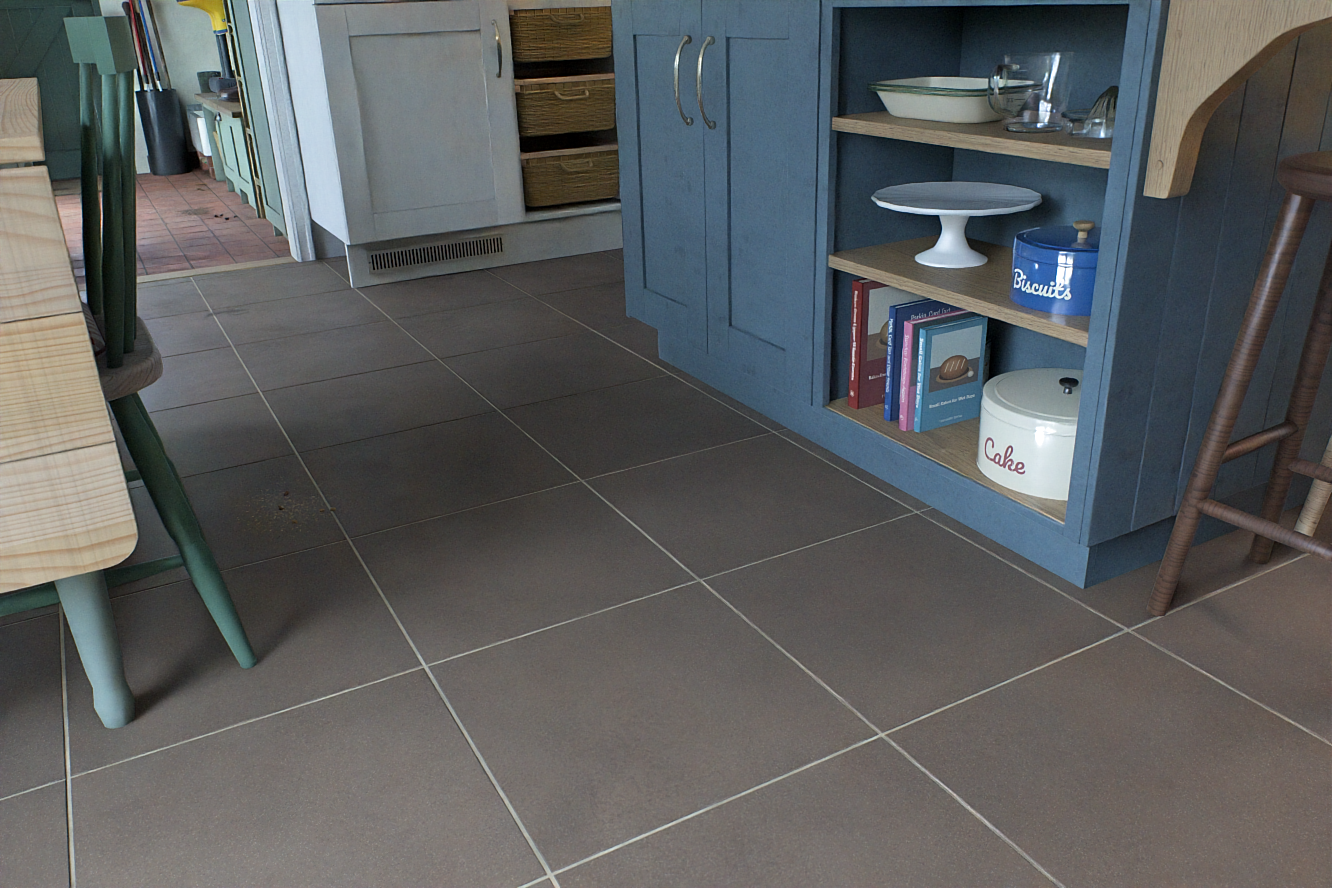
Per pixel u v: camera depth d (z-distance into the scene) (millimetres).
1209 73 1229
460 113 3465
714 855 1154
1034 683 1419
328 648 1550
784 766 1283
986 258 1839
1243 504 1778
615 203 3882
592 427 2316
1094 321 1430
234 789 1276
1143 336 1434
